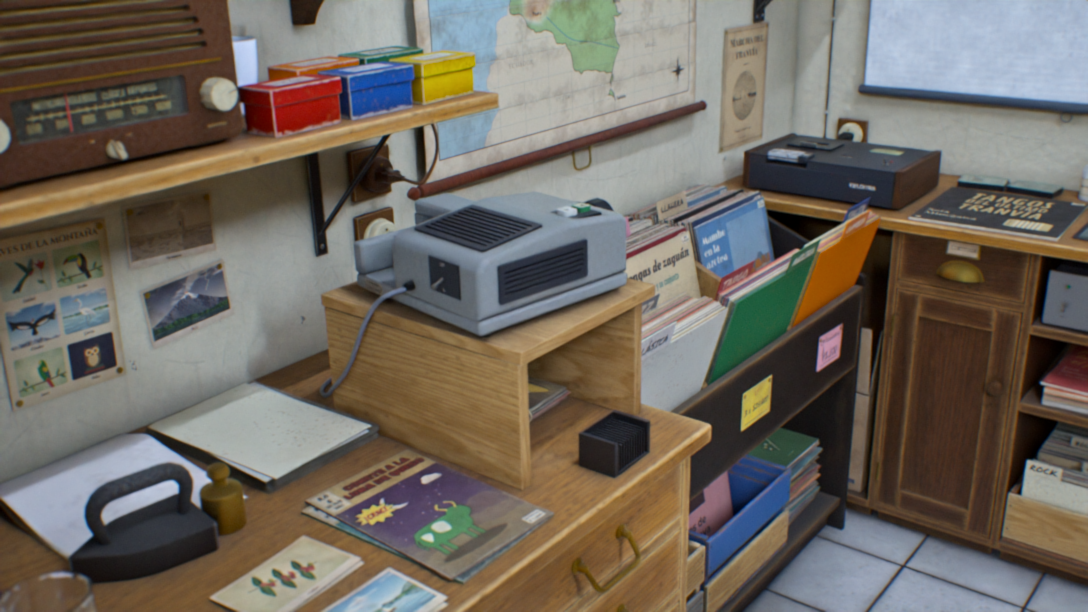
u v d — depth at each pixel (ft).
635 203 8.382
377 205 6.205
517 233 4.524
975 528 8.663
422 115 4.947
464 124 6.489
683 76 8.353
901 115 9.631
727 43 8.980
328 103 4.620
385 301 4.940
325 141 4.527
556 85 7.128
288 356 5.908
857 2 9.574
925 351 8.507
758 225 8.553
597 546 4.644
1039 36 8.640
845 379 8.693
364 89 4.763
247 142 4.358
